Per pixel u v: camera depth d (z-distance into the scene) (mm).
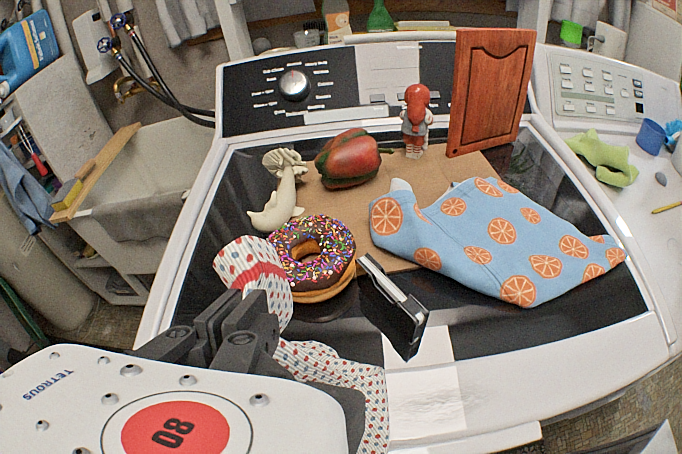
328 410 56
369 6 866
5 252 898
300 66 582
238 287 145
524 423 211
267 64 588
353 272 323
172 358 87
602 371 219
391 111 568
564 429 831
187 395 55
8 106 533
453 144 449
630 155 502
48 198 739
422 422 228
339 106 576
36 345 1242
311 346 289
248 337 100
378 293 283
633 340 228
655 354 205
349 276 317
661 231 354
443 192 416
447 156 469
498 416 219
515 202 382
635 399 788
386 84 569
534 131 513
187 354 97
